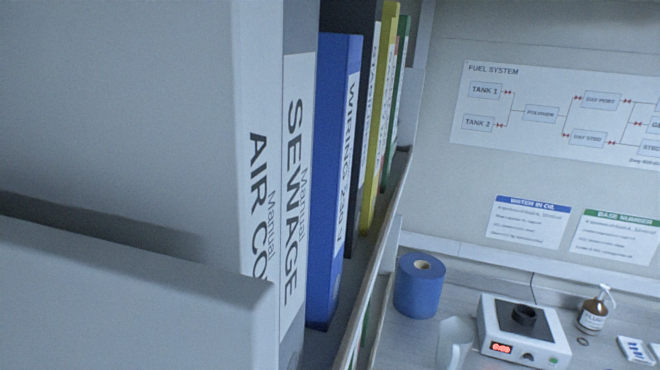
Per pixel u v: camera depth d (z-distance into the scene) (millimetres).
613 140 1356
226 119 129
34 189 170
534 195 1506
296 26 175
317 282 344
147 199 153
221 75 124
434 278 1432
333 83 273
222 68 123
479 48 1370
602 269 1534
